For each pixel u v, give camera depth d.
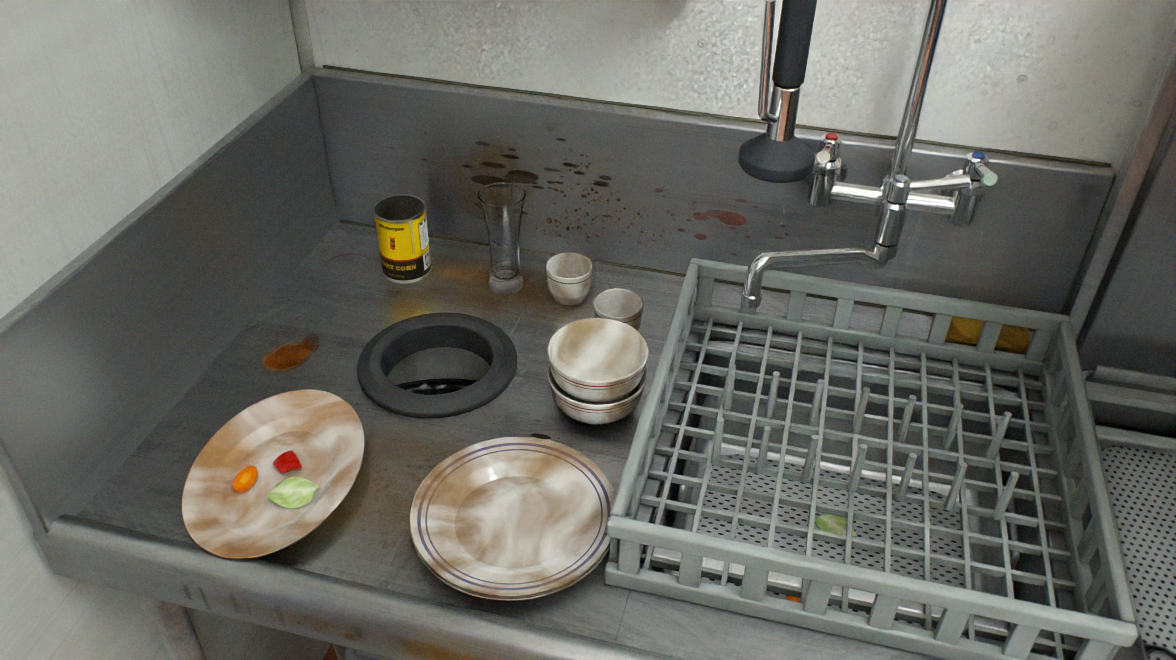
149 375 1.184
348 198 1.567
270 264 1.415
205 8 1.225
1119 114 1.213
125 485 1.135
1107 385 1.301
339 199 1.573
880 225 1.217
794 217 1.382
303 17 1.419
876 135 1.302
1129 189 1.149
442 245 1.547
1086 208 1.265
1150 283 1.254
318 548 1.066
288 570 1.016
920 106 1.176
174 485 1.136
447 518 1.079
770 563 0.946
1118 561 0.942
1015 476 1.054
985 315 1.274
